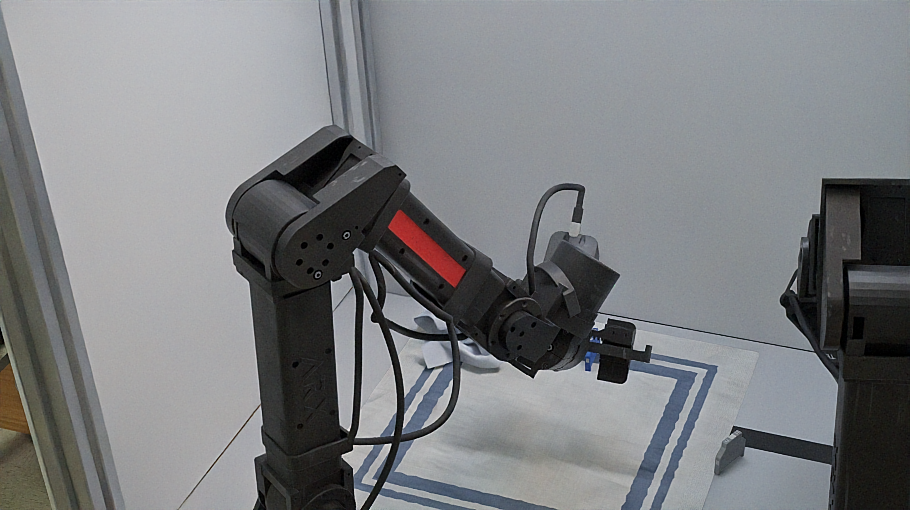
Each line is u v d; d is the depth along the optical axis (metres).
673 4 1.438
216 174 1.405
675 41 1.458
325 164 1.129
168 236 1.342
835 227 0.968
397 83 1.613
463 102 1.594
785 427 1.495
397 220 1.116
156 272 1.332
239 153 1.441
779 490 1.418
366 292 1.097
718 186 1.530
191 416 1.437
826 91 1.426
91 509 1.227
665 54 1.470
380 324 1.119
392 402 1.562
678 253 1.595
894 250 0.982
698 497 1.415
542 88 1.546
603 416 1.524
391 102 1.630
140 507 1.374
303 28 1.525
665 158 1.536
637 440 1.487
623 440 1.488
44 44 1.127
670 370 1.582
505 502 1.423
